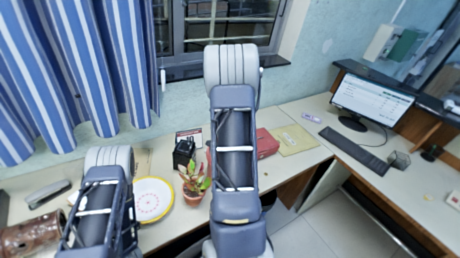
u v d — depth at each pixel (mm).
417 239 1647
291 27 1346
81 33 600
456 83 4261
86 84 700
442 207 1101
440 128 1369
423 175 1269
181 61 1141
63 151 756
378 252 1636
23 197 841
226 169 354
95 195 418
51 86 631
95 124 811
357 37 1699
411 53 2176
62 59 738
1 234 635
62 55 730
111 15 635
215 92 351
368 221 1832
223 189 342
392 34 1749
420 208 1077
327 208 1875
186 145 983
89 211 388
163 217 860
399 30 1773
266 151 1147
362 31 1684
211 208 351
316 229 1710
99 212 391
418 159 1380
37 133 806
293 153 1249
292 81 1590
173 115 1178
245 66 342
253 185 357
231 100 349
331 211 1857
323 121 1566
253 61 343
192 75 1072
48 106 649
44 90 618
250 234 333
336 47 1626
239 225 333
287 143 1310
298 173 1145
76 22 580
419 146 1410
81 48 625
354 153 1305
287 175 1122
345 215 1846
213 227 347
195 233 1112
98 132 836
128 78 762
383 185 1162
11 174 897
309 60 1542
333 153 1308
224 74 345
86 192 413
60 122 698
